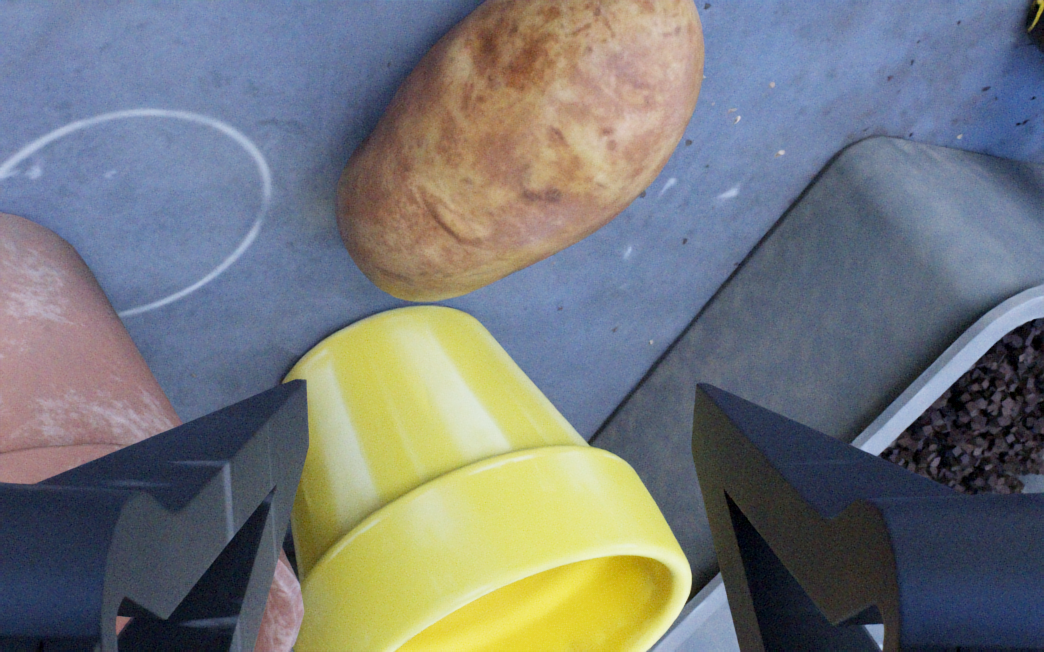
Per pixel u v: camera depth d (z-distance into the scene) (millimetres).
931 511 132
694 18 298
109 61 308
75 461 267
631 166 297
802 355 441
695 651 511
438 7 334
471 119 299
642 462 495
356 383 393
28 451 264
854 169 435
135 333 379
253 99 333
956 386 545
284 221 369
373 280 343
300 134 347
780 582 177
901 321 411
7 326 296
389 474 371
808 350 439
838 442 174
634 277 455
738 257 470
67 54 302
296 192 362
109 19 300
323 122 347
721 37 383
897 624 129
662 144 299
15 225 325
